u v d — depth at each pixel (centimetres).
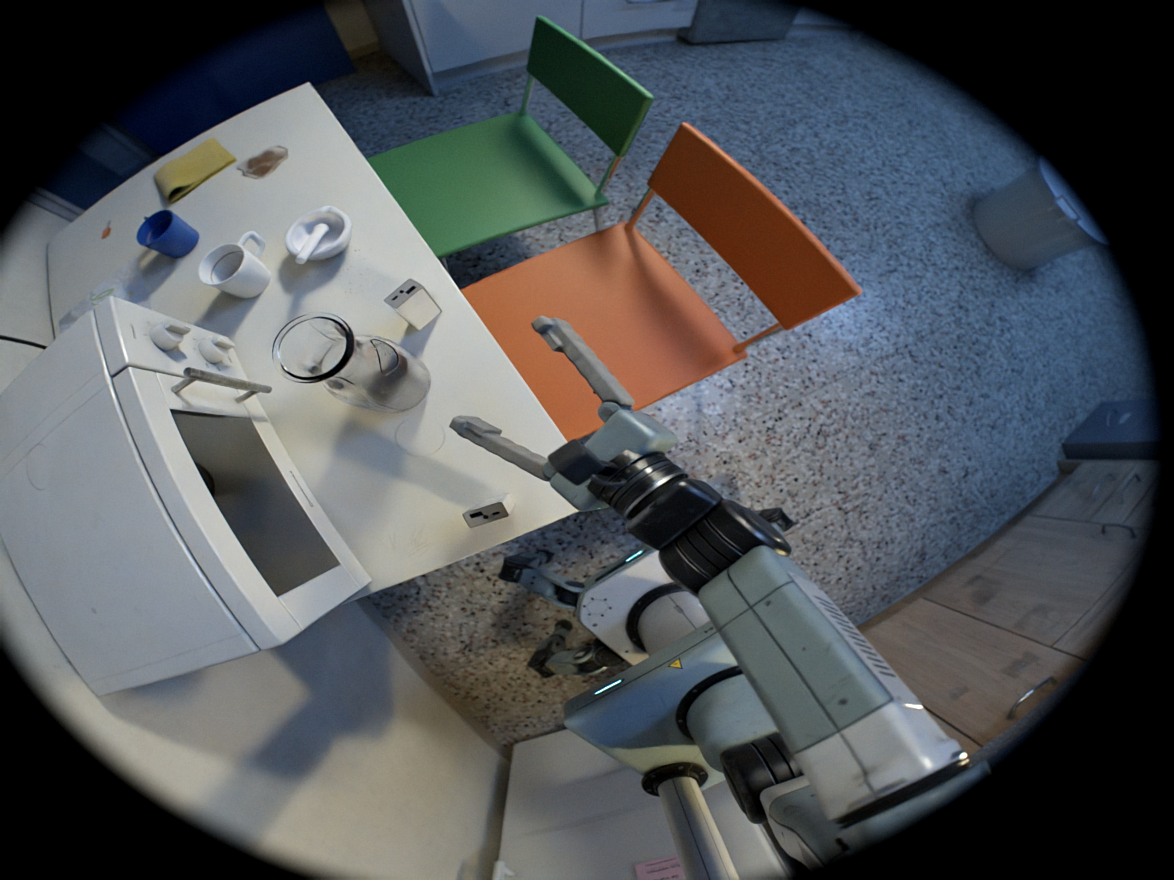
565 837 74.6
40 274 65.0
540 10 104.4
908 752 14.0
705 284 139.8
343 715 86.5
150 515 37.2
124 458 37.4
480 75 142.7
